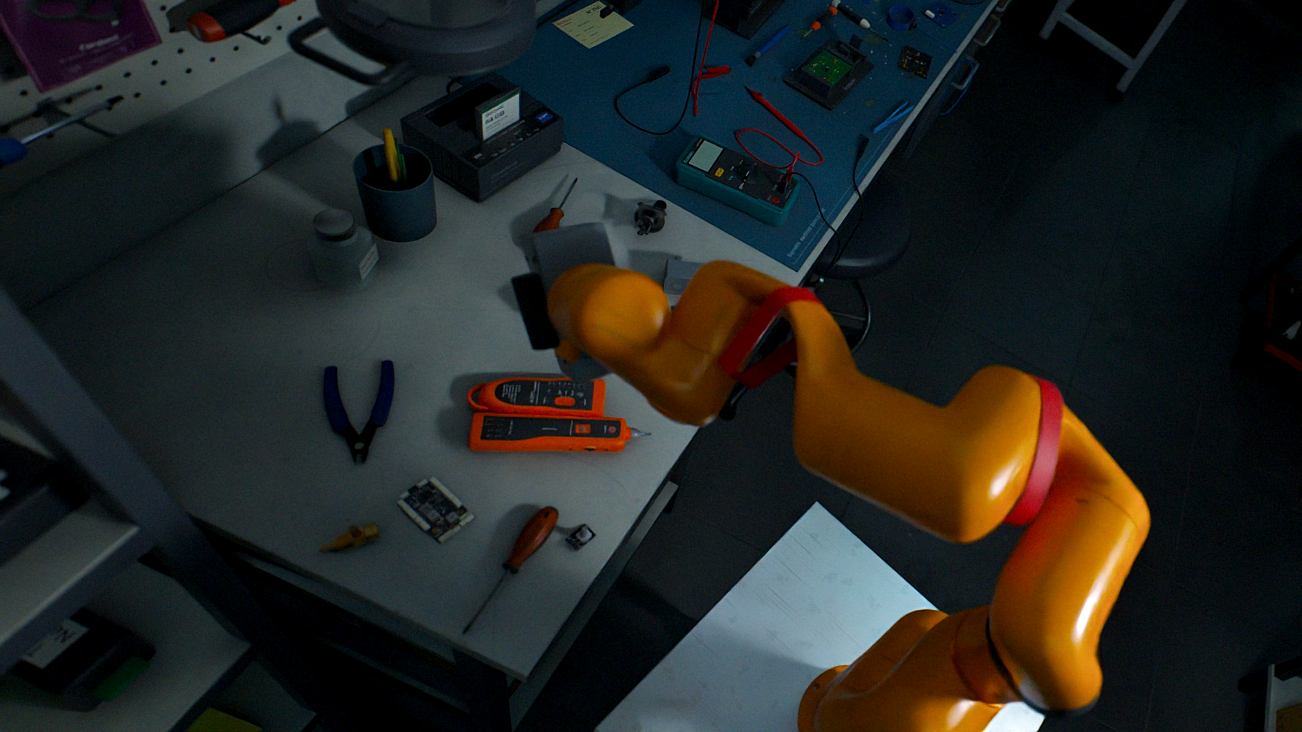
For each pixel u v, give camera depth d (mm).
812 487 2024
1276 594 2424
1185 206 3385
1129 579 2246
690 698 982
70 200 803
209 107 887
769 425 2071
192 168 907
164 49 788
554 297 692
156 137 850
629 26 1387
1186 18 4423
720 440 1995
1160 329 2886
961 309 2558
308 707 1042
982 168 2990
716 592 1792
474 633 815
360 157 953
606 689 1603
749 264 1211
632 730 939
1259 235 3491
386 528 835
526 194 1124
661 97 1325
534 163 1140
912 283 2537
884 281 2496
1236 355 2975
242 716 1034
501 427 912
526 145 1096
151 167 862
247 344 879
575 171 1179
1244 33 4625
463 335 979
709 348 670
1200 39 4345
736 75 1425
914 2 1782
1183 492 2503
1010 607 580
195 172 913
